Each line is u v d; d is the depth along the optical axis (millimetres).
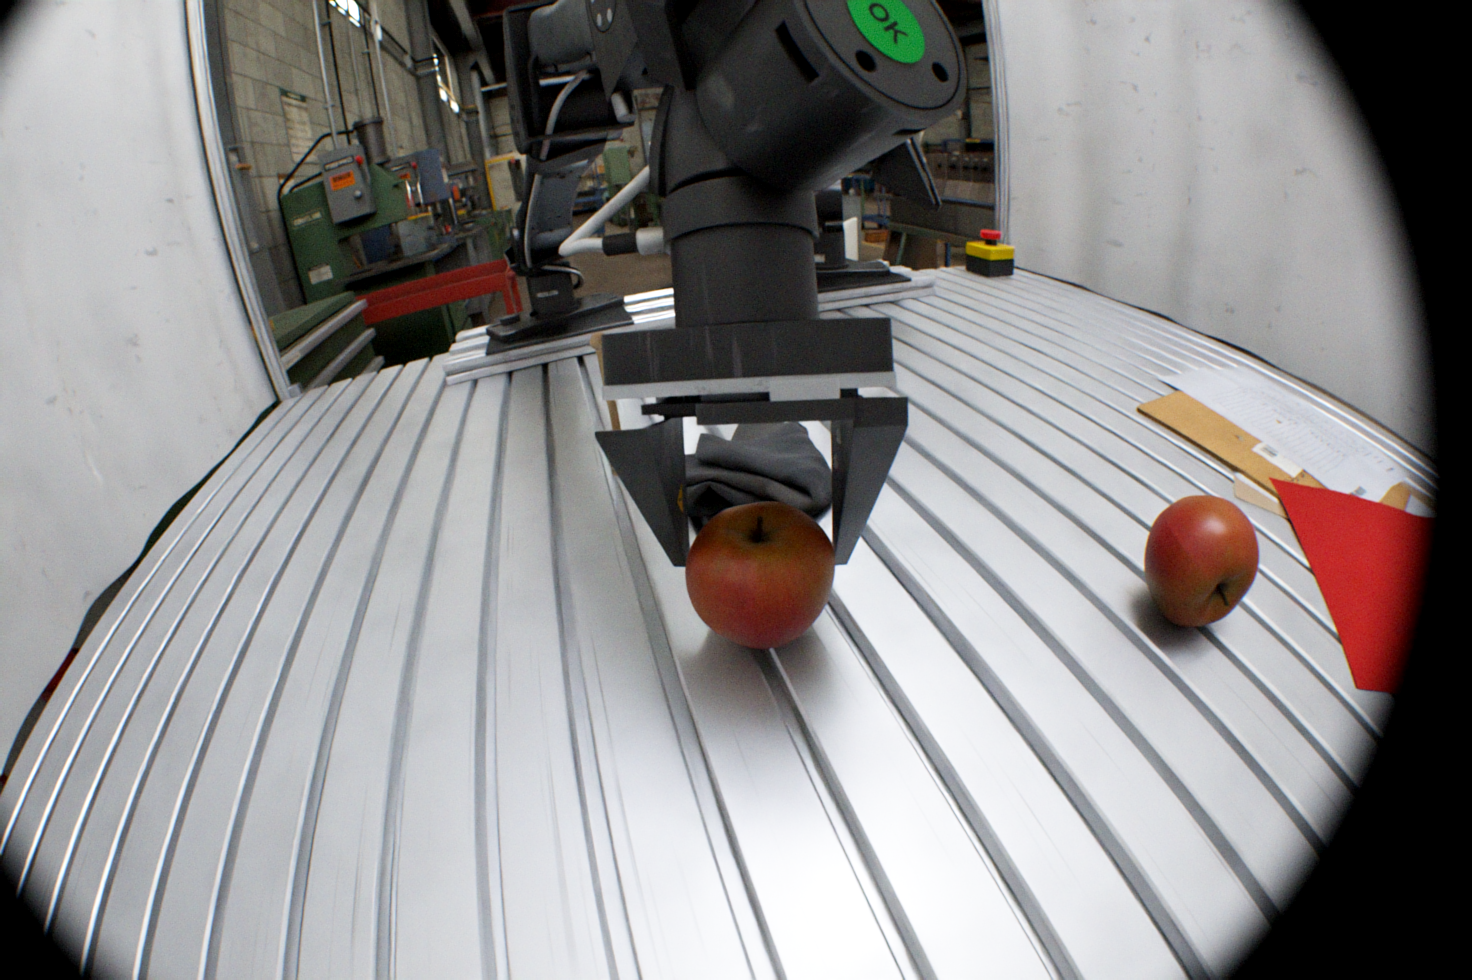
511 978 120
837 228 711
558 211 538
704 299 181
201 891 128
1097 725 162
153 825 150
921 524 304
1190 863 93
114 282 382
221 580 337
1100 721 163
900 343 573
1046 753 165
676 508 232
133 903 109
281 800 180
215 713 226
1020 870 124
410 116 5587
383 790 190
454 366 639
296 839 163
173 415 481
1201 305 504
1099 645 196
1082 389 423
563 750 208
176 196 492
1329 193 248
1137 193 560
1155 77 443
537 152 384
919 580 265
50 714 196
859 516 207
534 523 363
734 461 363
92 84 288
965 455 360
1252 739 118
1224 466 277
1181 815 111
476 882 154
